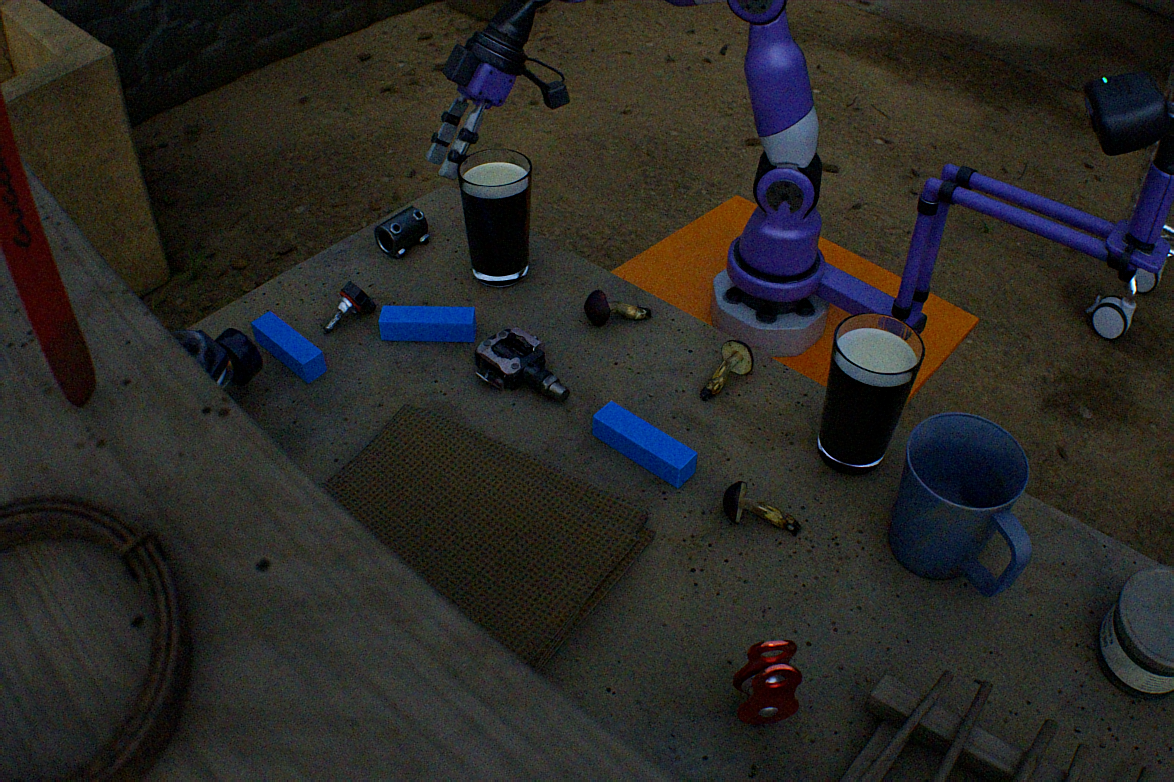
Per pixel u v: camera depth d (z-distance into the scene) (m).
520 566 0.660
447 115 0.980
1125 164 3.006
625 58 3.402
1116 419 1.967
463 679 0.195
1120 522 1.721
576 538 0.683
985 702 0.594
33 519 0.204
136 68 2.792
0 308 0.286
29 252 0.219
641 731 0.578
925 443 0.697
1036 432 1.934
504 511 0.701
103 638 0.189
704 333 0.920
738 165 2.796
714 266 1.256
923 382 1.092
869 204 2.657
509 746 0.182
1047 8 4.355
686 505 0.743
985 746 0.531
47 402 0.251
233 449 0.245
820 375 1.091
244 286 2.203
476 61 0.925
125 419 0.249
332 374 0.841
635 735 0.575
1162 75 3.784
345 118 2.955
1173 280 2.444
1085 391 2.043
